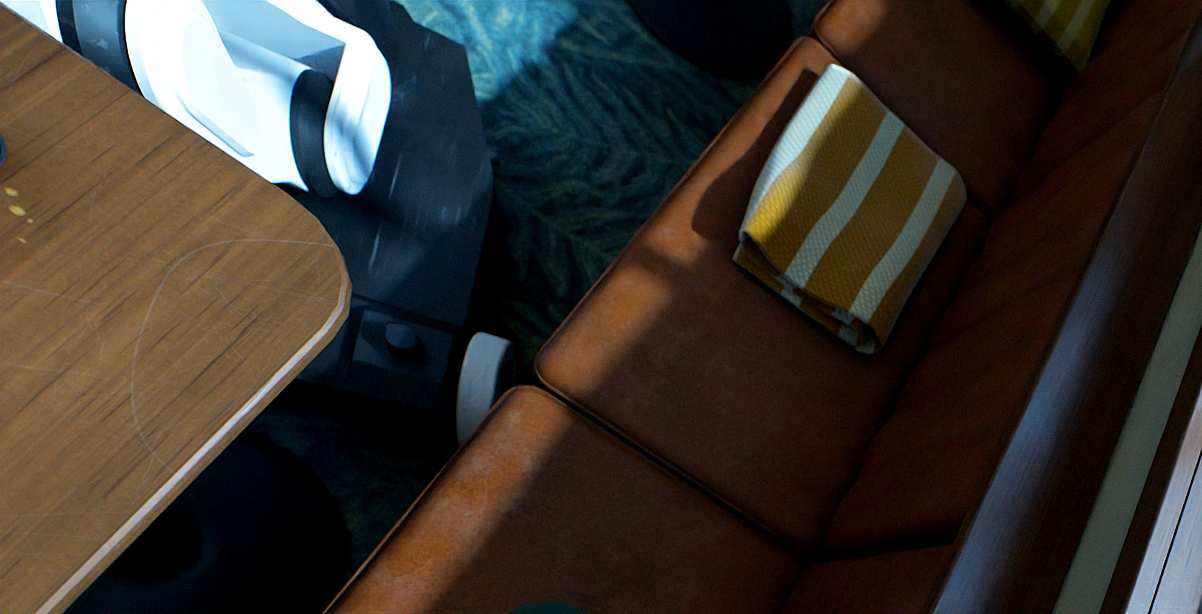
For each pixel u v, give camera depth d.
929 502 0.670
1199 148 0.828
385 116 0.858
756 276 0.880
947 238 1.067
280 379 0.408
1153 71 0.889
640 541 0.778
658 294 0.819
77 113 0.373
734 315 0.869
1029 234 0.891
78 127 0.372
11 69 0.361
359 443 1.003
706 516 0.826
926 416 0.787
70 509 0.356
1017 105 1.182
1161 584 0.527
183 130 0.395
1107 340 0.701
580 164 1.211
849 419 0.940
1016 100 1.182
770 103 0.930
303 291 0.416
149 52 0.474
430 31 0.961
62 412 0.358
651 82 1.295
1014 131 1.173
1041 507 0.627
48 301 0.360
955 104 1.108
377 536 1.003
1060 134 1.097
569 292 1.179
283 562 0.930
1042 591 0.617
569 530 0.742
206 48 0.515
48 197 0.363
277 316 0.408
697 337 0.838
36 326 0.356
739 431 0.856
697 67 1.348
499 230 1.066
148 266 0.381
